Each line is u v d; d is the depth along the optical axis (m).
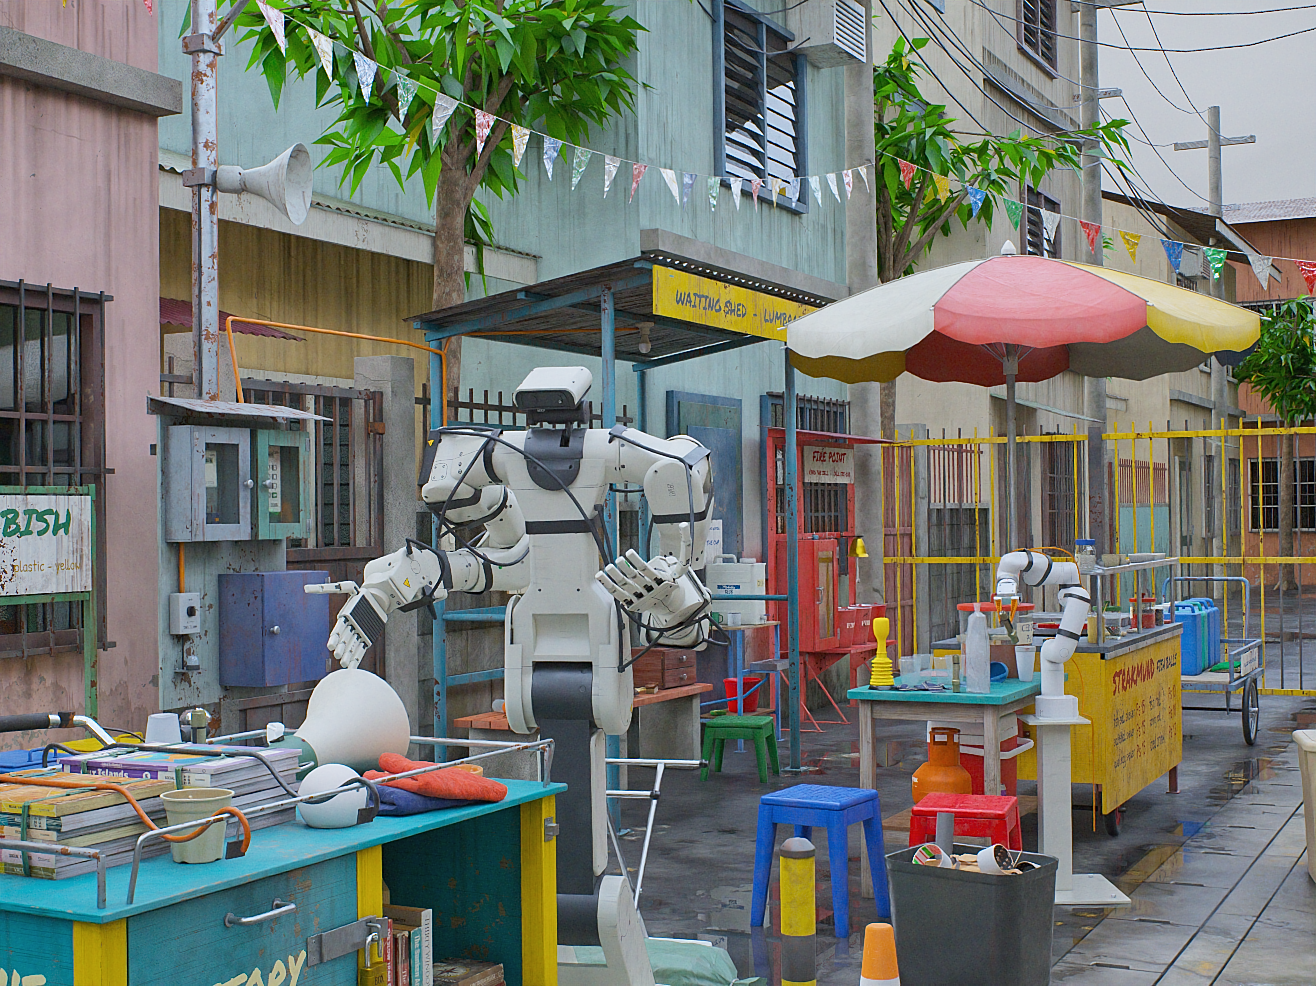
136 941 1.978
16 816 2.128
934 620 14.302
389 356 7.632
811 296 11.911
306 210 6.328
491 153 9.289
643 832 7.403
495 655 8.354
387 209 10.582
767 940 5.493
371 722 2.830
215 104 6.241
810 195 12.044
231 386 6.699
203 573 6.073
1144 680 7.510
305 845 2.307
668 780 8.851
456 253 9.119
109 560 6.120
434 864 2.912
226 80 11.191
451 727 8.009
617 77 9.249
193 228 6.208
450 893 2.897
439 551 3.277
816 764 9.348
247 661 6.075
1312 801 6.149
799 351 6.652
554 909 2.808
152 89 6.181
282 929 2.206
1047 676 6.125
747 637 10.972
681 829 7.463
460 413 10.323
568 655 3.205
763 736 8.778
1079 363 7.825
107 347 6.129
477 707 8.206
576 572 3.185
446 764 2.497
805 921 2.955
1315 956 5.183
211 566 6.110
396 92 8.811
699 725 9.272
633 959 3.338
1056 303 6.217
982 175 14.782
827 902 6.020
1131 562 7.960
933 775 6.039
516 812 2.837
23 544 5.531
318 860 2.249
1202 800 8.007
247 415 6.320
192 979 2.058
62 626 5.915
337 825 2.430
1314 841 6.158
